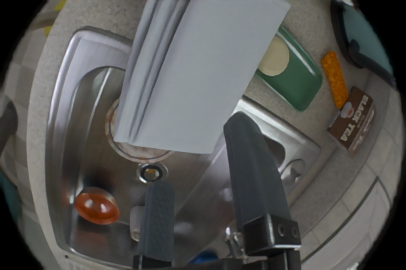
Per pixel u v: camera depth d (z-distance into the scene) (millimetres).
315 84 282
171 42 169
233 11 154
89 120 412
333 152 409
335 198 356
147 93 201
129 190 547
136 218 539
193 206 578
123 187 537
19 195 1216
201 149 267
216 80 205
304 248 378
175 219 640
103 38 188
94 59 199
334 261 265
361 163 316
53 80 194
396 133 208
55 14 520
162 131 231
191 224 556
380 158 266
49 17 459
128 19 188
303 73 272
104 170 493
